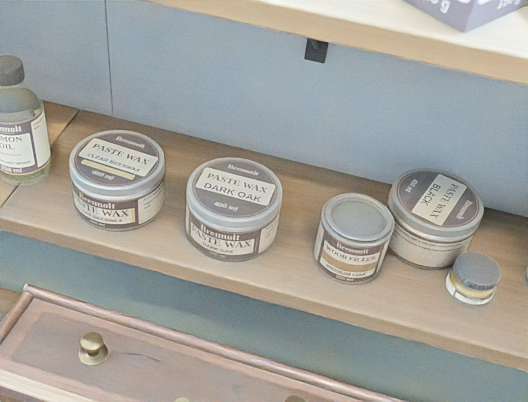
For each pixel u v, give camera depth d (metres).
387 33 0.498
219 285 0.737
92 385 0.727
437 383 1.108
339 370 1.153
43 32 0.851
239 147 0.891
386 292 0.731
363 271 0.720
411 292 0.734
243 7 0.514
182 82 0.846
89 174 0.726
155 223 0.772
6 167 0.774
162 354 0.764
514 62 0.488
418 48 0.500
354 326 1.068
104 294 1.182
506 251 0.795
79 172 0.726
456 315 0.717
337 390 0.747
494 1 0.499
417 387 1.129
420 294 0.734
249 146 0.886
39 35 0.855
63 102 0.918
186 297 1.129
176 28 0.798
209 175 0.744
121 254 0.745
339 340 1.100
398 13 0.510
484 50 0.488
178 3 0.526
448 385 1.105
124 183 0.721
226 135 0.884
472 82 0.747
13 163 0.768
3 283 1.240
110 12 0.807
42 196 0.785
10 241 1.151
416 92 0.773
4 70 0.704
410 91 0.774
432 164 0.832
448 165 0.827
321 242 0.723
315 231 0.788
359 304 0.715
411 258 0.755
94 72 0.871
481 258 0.730
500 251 0.794
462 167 0.823
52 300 0.796
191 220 0.730
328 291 0.724
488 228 0.820
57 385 0.723
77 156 0.745
